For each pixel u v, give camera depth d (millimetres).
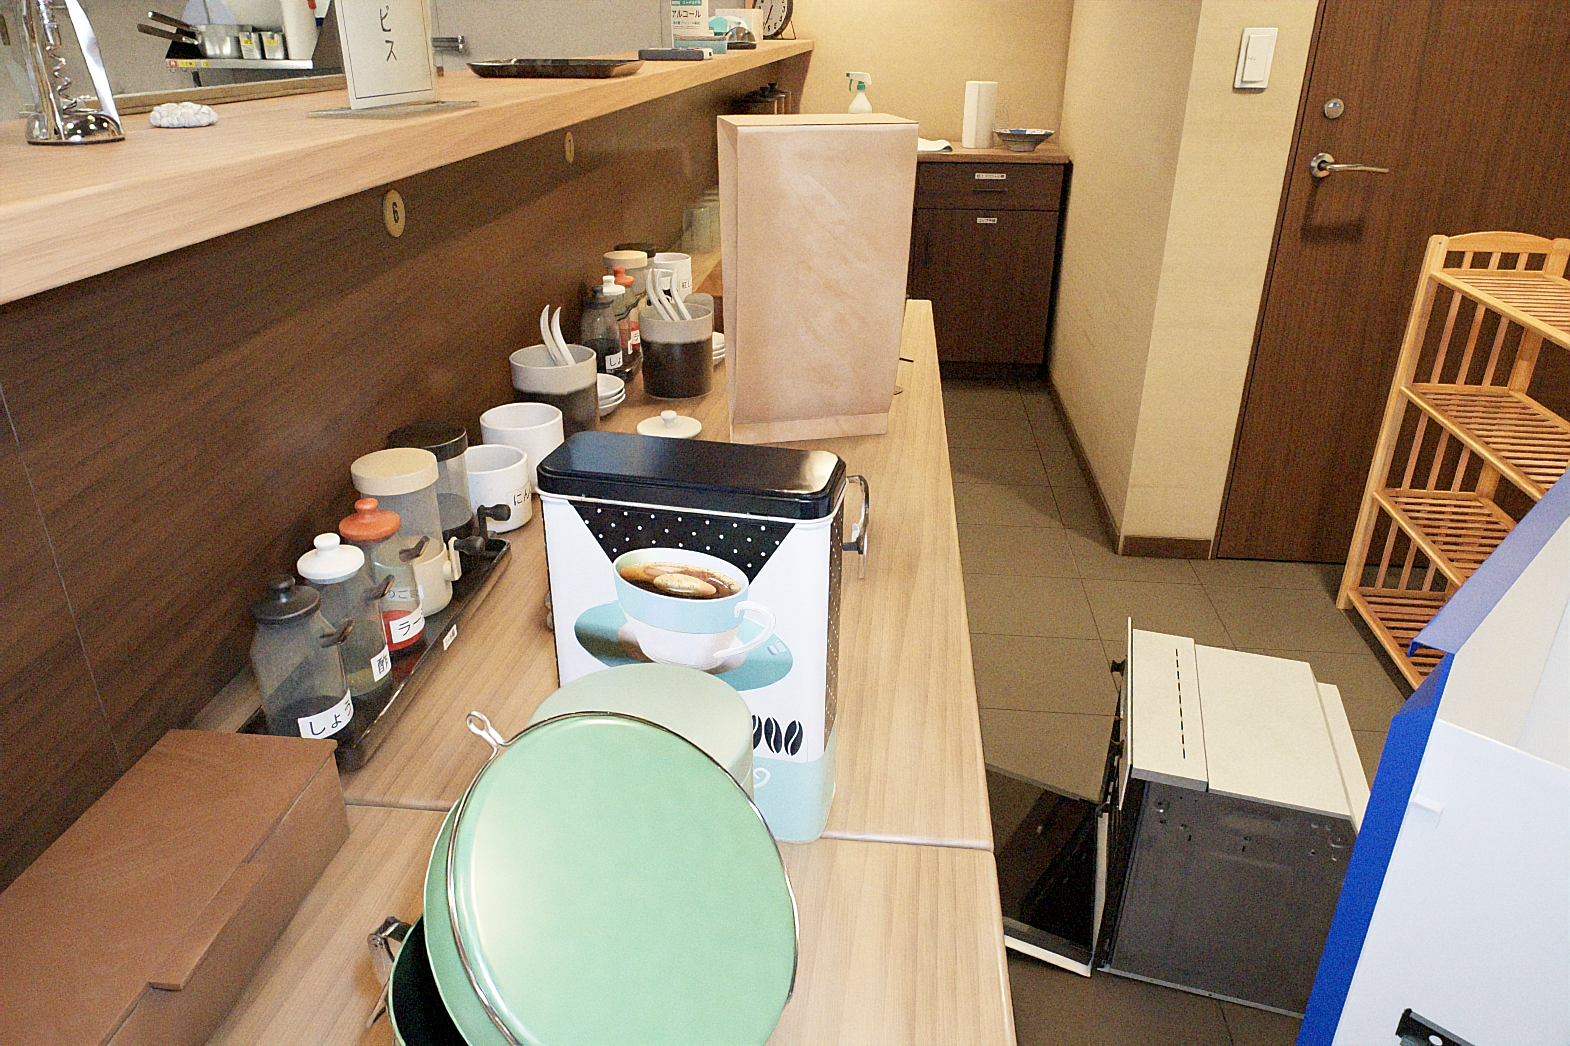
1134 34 2932
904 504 1042
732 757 442
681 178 2299
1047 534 2959
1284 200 2434
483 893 278
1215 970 1526
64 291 588
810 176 1029
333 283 874
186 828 528
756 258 1057
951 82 4139
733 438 1180
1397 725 564
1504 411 2215
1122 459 2845
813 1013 507
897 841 618
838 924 557
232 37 4151
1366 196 2415
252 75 4442
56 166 494
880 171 1043
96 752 629
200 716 720
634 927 299
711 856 331
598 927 293
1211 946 1511
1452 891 579
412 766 673
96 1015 429
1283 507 2745
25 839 578
